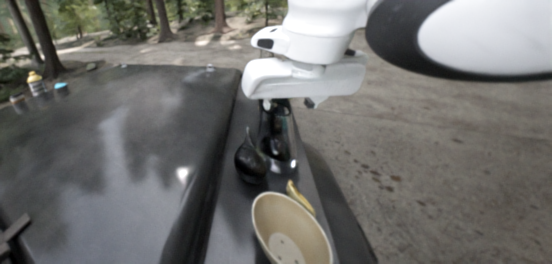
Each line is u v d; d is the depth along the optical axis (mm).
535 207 915
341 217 370
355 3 189
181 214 267
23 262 255
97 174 354
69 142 452
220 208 334
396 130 1520
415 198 1038
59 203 302
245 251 271
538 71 93
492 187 1029
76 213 282
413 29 117
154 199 291
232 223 308
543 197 950
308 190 339
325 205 391
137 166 363
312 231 249
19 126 574
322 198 404
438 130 1453
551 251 775
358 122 1678
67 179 346
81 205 294
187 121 505
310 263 239
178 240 238
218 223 312
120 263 217
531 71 94
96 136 465
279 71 275
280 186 355
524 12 87
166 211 271
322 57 230
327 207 387
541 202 933
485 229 872
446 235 874
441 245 845
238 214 320
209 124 479
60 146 440
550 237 814
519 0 88
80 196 311
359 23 204
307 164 391
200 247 274
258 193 349
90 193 314
